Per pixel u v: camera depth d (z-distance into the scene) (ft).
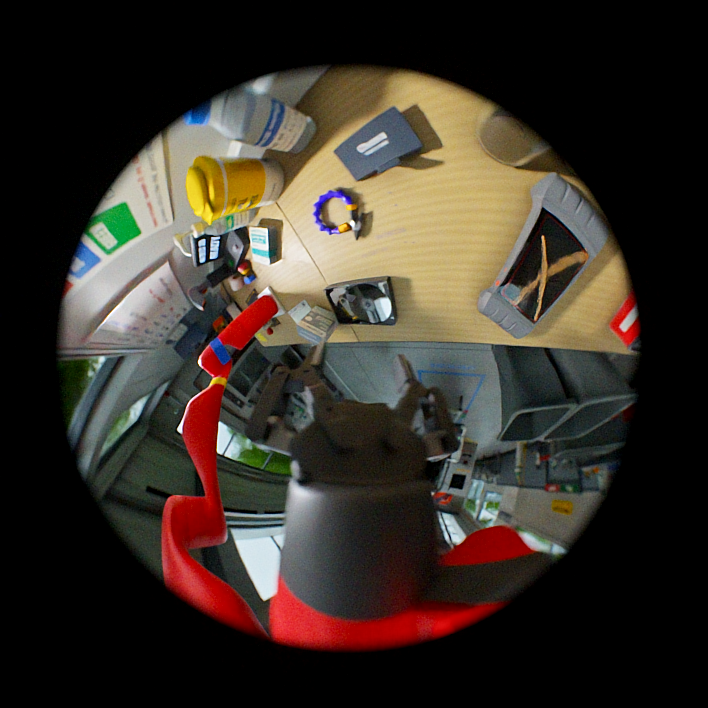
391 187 0.317
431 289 0.669
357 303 0.934
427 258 0.545
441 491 7.521
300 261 0.907
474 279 0.472
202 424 0.525
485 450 9.043
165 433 2.738
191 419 0.481
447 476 8.319
